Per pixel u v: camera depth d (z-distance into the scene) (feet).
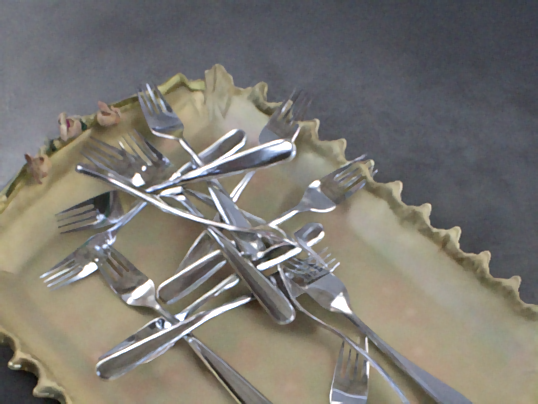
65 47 2.189
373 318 1.736
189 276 1.691
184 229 1.803
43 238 1.771
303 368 1.687
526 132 2.120
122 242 1.786
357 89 2.148
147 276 1.755
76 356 1.669
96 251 1.726
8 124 2.072
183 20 2.239
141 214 1.815
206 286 1.750
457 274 1.732
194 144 1.895
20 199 1.739
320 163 1.825
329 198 1.777
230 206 1.684
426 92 2.156
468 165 2.063
